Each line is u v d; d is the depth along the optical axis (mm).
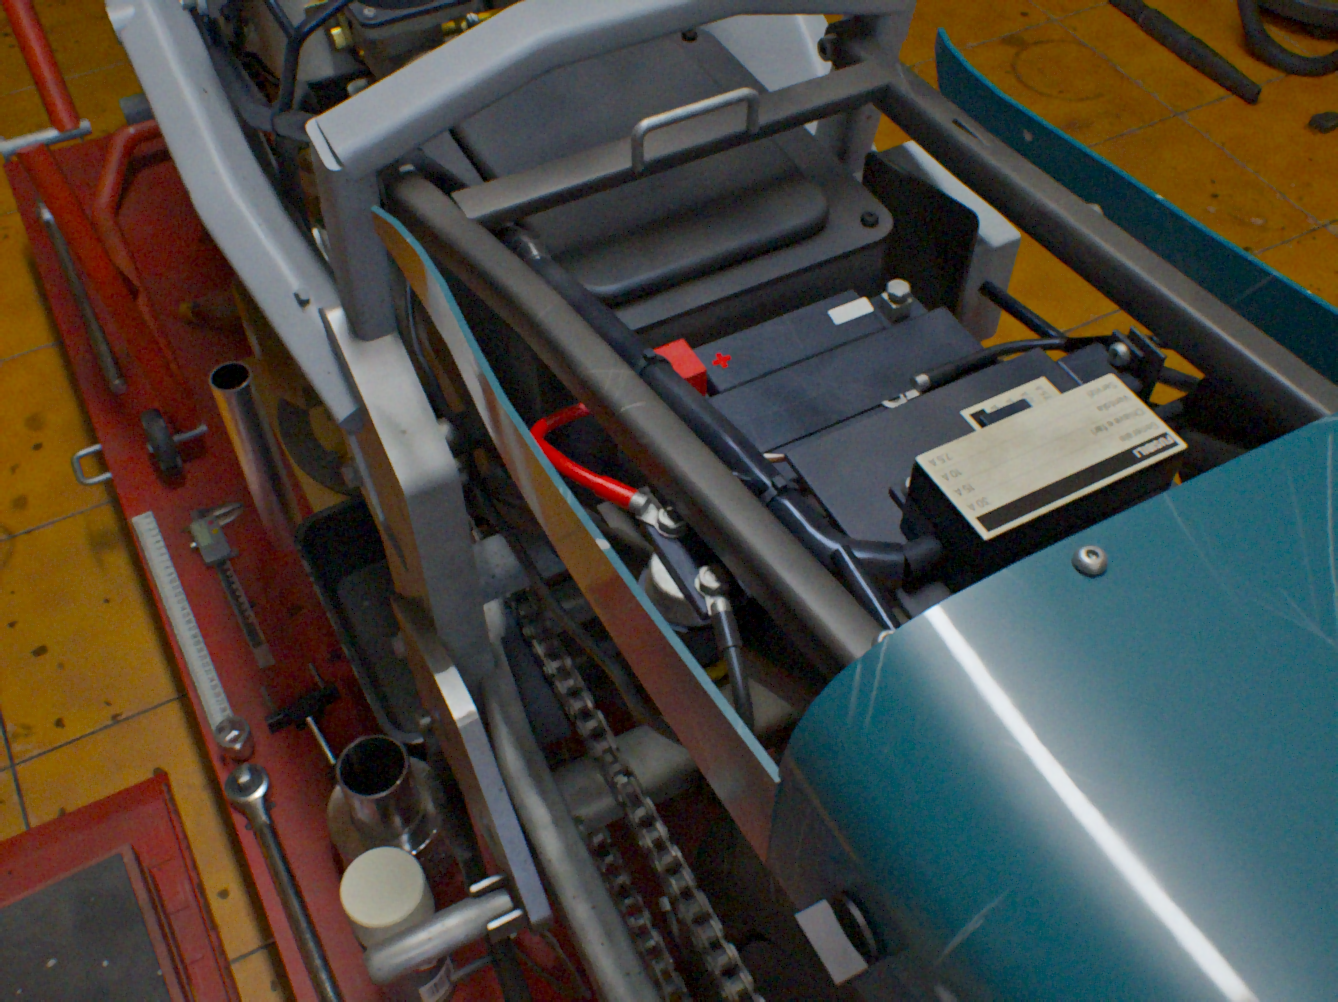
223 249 734
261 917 1403
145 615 1644
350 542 1405
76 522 1736
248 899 1416
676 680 419
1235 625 334
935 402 516
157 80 761
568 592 888
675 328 635
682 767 833
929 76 2369
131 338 1387
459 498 707
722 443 486
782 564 422
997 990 303
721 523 439
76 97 2330
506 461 525
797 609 411
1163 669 326
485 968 1169
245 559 1450
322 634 1388
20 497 1762
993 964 304
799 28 843
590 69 734
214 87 793
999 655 331
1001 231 654
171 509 1493
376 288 665
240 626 1395
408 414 692
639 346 530
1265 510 357
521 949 1179
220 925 1398
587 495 695
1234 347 486
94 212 1774
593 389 496
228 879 1430
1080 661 328
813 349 597
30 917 1291
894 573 446
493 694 832
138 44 769
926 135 629
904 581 462
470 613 785
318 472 1517
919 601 457
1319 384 467
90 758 1521
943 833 315
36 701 1568
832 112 645
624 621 449
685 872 737
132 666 1598
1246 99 2308
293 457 1531
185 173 744
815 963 611
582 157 611
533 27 595
